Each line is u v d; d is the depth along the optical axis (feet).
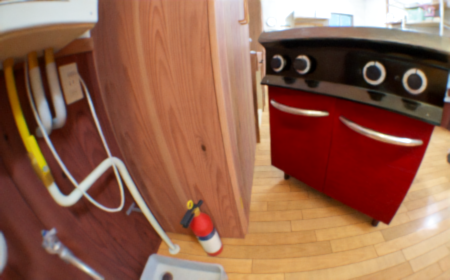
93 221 1.213
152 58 1.372
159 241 2.379
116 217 1.593
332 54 1.992
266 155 4.905
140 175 2.026
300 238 2.608
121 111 1.600
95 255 1.080
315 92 2.228
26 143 0.449
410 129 1.603
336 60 1.983
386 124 1.806
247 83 3.469
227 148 1.837
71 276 0.654
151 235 2.227
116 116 1.624
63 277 0.557
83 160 1.225
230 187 2.087
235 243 2.558
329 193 2.835
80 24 0.579
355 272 1.938
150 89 1.511
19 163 0.451
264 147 5.295
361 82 1.851
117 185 1.722
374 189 2.180
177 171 1.978
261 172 4.241
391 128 1.773
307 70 2.226
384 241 2.296
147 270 1.693
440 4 3.960
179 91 1.538
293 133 2.968
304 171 3.096
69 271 0.661
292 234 2.691
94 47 1.223
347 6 11.478
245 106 3.104
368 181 2.219
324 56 2.079
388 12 8.641
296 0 11.454
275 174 4.154
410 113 1.458
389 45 1.394
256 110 5.045
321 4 11.541
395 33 1.294
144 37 1.268
